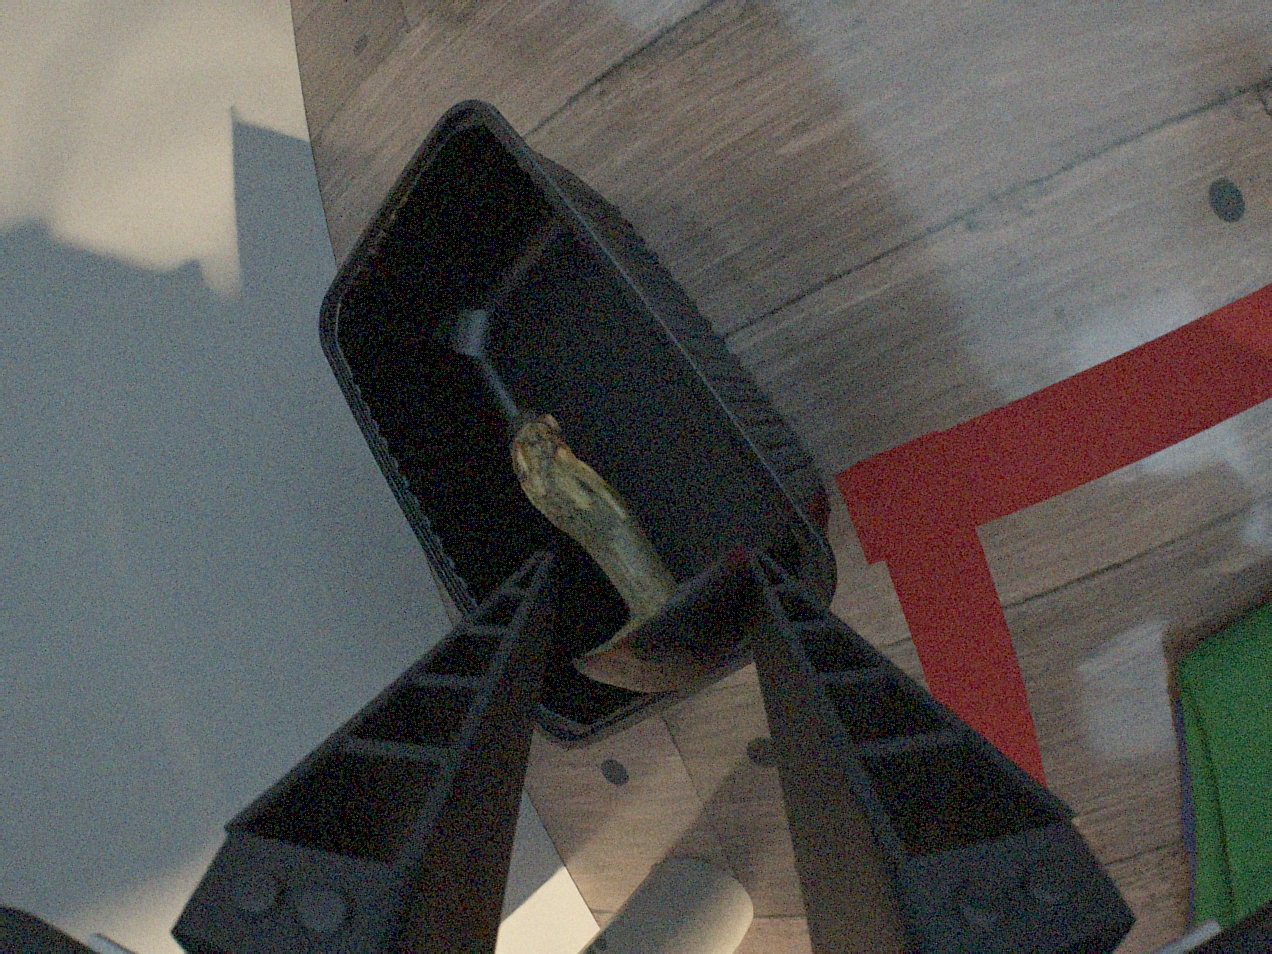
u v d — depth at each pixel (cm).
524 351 25.3
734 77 19.6
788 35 18.4
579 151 23.0
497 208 21.9
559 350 24.5
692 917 21.0
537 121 23.8
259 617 21.6
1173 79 12.2
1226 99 11.3
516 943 24.0
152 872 13.6
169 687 17.3
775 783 22.3
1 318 14.7
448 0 25.6
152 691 16.7
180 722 17.2
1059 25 13.8
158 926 12.6
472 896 5.1
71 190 18.1
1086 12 13.2
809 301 19.6
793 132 18.9
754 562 11.2
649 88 21.2
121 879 12.5
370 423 21.0
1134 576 15.3
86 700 14.4
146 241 21.5
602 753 26.2
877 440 19.1
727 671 15.0
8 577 13.3
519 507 23.7
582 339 23.9
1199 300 13.3
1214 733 12.2
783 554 20.4
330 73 30.9
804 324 19.8
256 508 23.2
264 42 30.4
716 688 23.0
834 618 8.6
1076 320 15.5
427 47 26.6
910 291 18.0
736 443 14.2
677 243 21.6
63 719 13.4
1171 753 14.6
